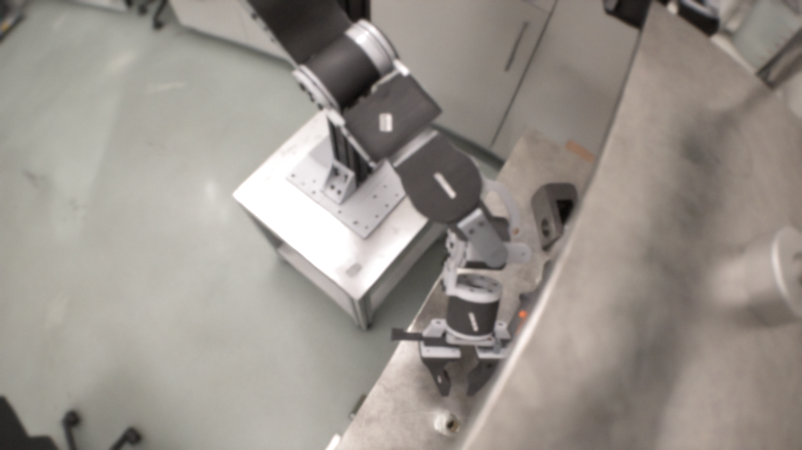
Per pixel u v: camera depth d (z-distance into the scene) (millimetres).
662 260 205
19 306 1260
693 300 200
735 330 196
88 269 1302
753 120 240
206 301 1285
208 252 1324
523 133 633
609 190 214
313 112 1461
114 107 1479
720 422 183
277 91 1486
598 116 904
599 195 213
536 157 623
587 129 970
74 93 1511
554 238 539
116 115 1468
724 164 225
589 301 198
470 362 545
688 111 235
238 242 1334
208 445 1179
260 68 1518
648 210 212
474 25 866
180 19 1442
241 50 1547
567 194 544
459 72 1057
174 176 1392
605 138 231
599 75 789
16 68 1590
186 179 1389
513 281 573
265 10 240
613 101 830
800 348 194
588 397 187
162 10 1642
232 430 1194
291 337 1266
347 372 1246
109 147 1427
